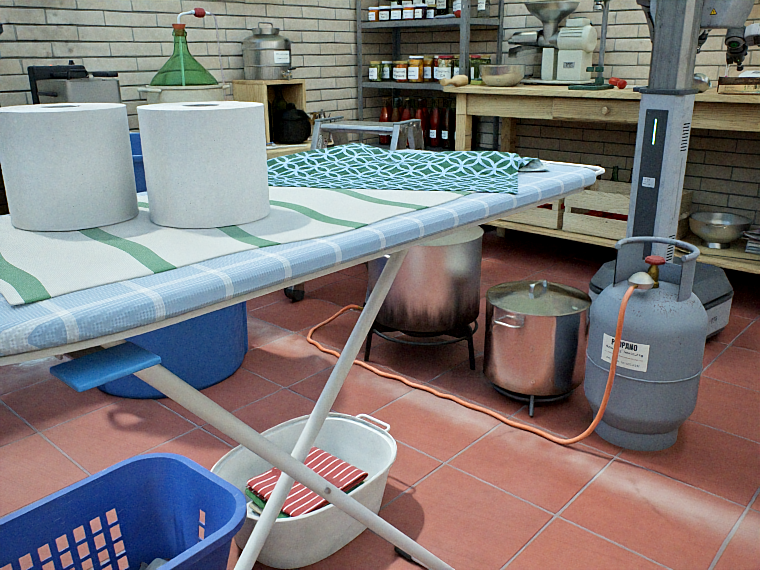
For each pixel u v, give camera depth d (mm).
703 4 2229
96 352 523
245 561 914
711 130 3240
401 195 819
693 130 3295
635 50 3386
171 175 657
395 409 2101
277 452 825
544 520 1596
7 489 1731
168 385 687
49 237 646
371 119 4406
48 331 447
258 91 3433
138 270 540
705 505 1643
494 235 4091
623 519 1597
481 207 777
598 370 1856
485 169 951
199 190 659
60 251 600
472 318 2333
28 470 1809
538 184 882
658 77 2290
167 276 531
